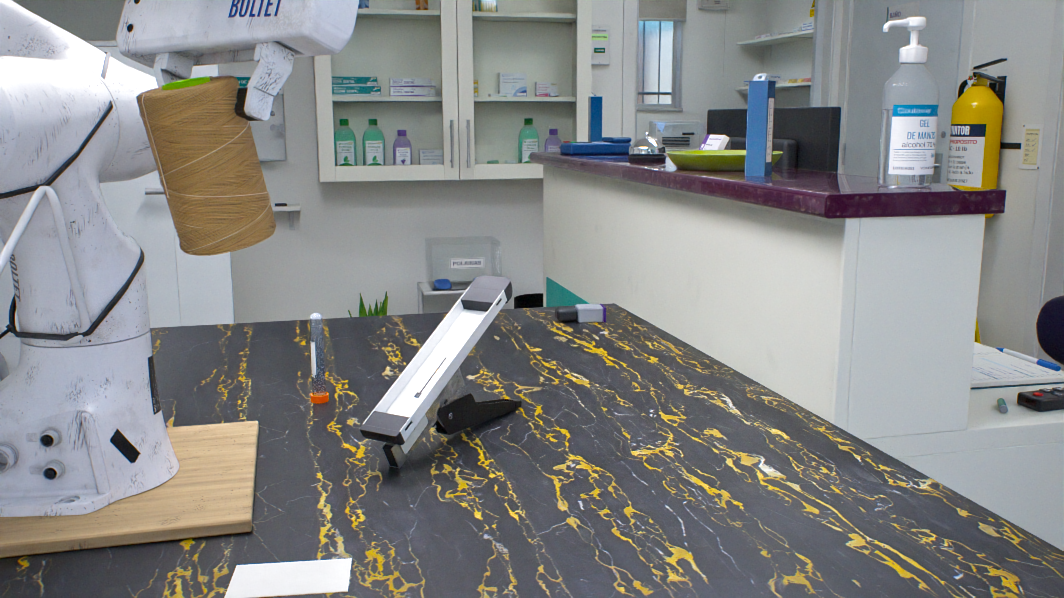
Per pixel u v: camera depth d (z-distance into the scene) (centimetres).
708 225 158.8
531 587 72.8
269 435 107.9
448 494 90.8
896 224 120.3
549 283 263.3
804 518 85.1
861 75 387.1
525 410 116.9
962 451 129.1
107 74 85.8
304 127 356.3
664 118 794.8
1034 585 72.8
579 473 96.1
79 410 84.3
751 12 795.5
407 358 142.4
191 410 117.3
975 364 159.0
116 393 86.7
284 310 366.9
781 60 776.6
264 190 65.9
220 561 77.2
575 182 234.9
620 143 245.7
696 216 163.5
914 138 125.0
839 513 86.2
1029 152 299.3
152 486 89.1
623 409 117.2
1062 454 133.0
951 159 312.0
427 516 85.8
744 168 166.3
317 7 59.1
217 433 104.9
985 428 129.3
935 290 123.4
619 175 191.2
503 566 76.2
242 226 64.2
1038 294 297.3
